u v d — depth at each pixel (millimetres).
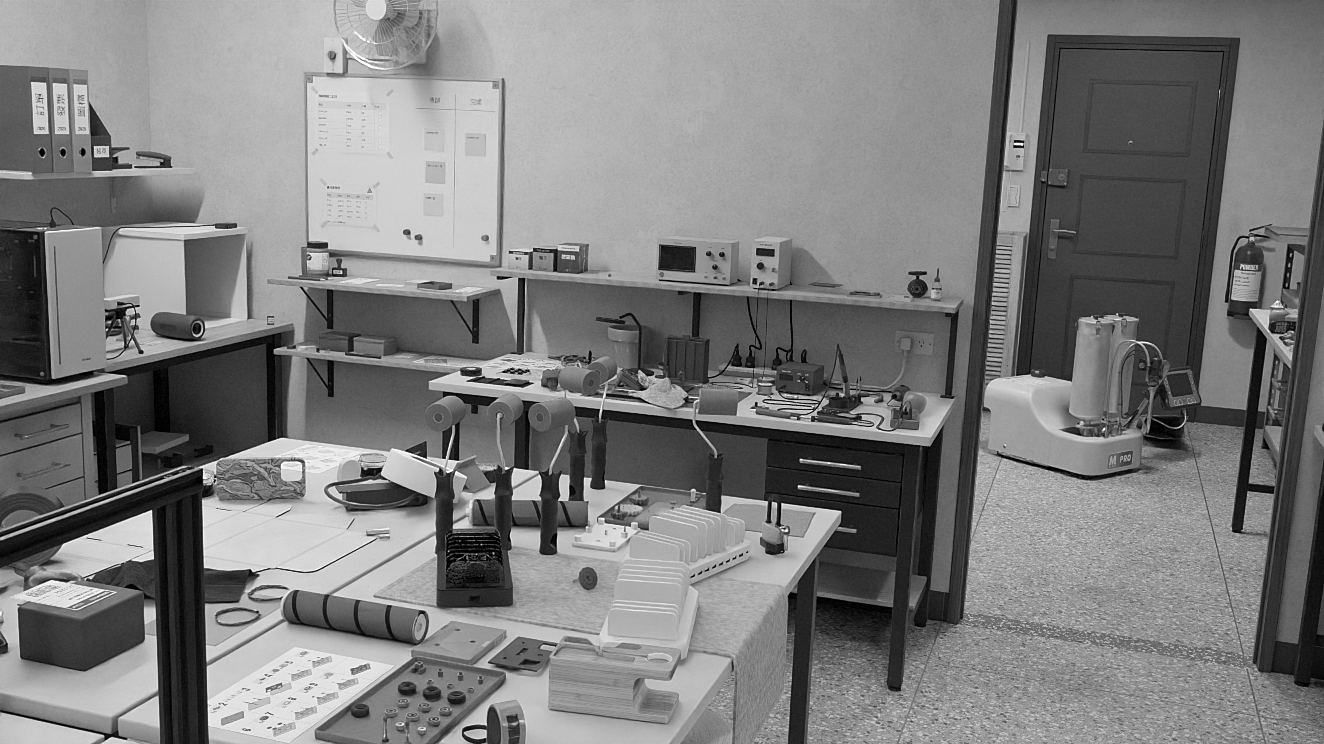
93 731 1688
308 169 4663
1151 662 3951
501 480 2274
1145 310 7374
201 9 4709
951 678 3775
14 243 3836
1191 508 5640
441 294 4310
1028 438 6252
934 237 4017
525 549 2312
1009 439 6344
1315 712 3647
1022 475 6075
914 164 4000
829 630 4099
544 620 1989
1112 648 4048
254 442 4948
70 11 4441
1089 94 7276
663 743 1619
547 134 4365
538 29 4314
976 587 4544
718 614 2042
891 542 3600
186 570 1114
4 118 4002
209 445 4868
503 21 4348
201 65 4747
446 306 4593
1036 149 7416
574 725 1658
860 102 4020
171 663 1115
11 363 3709
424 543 2335
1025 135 7399
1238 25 6986
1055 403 6320
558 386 3951
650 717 1671
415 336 4652
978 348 4022
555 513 2277
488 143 4424
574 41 4281
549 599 2076
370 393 4750
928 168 3988
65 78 4083
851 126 4041
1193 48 7066
